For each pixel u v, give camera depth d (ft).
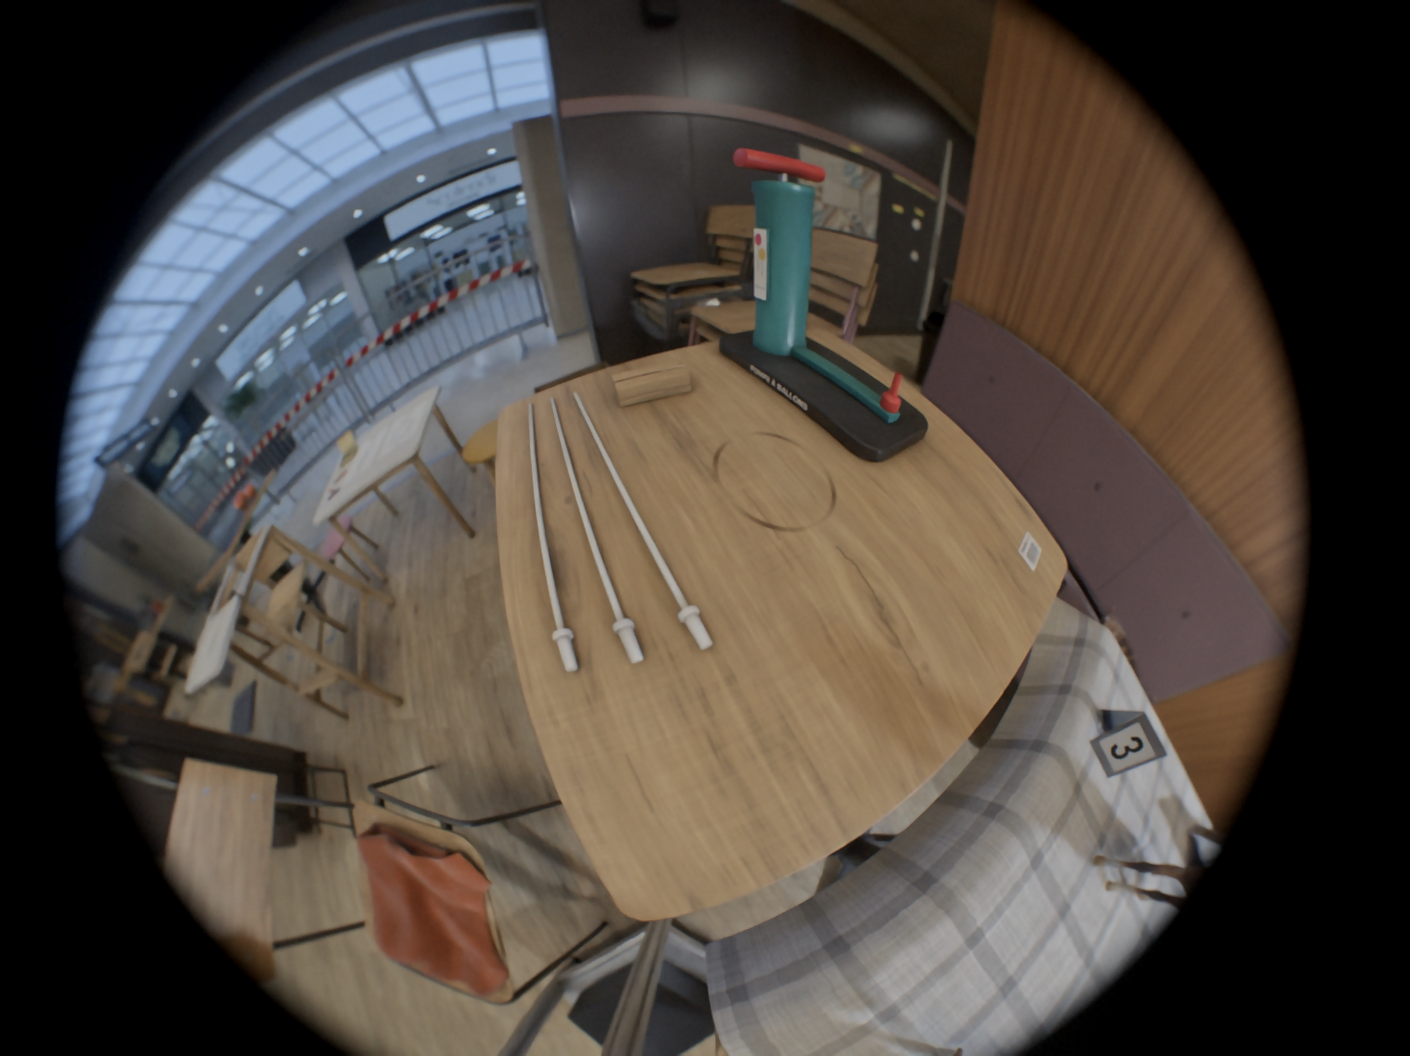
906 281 6.268
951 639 0.638
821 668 0.662
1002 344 1.607
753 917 1.266
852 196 3.937
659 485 1.014
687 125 2.346
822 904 0.393
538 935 1.022
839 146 2.799
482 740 2.460
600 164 2.650
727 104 2.016
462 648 3.097
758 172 3.364
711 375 1.393
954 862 0.275
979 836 0.294
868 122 2.199
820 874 1.489
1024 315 1.308
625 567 0.855
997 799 0.353
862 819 0.418
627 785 0.533
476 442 3.811
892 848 0.478
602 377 1.460
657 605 0.789
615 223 3.663
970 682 0.552
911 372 6.279
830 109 2.050
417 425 2.968
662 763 0.564
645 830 0.464
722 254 4.157
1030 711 0.528
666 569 0.811
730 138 2.672
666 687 0.670
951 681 0.571
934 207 4.098
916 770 0.459
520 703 2.756
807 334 1.704
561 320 7.827
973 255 1.435
